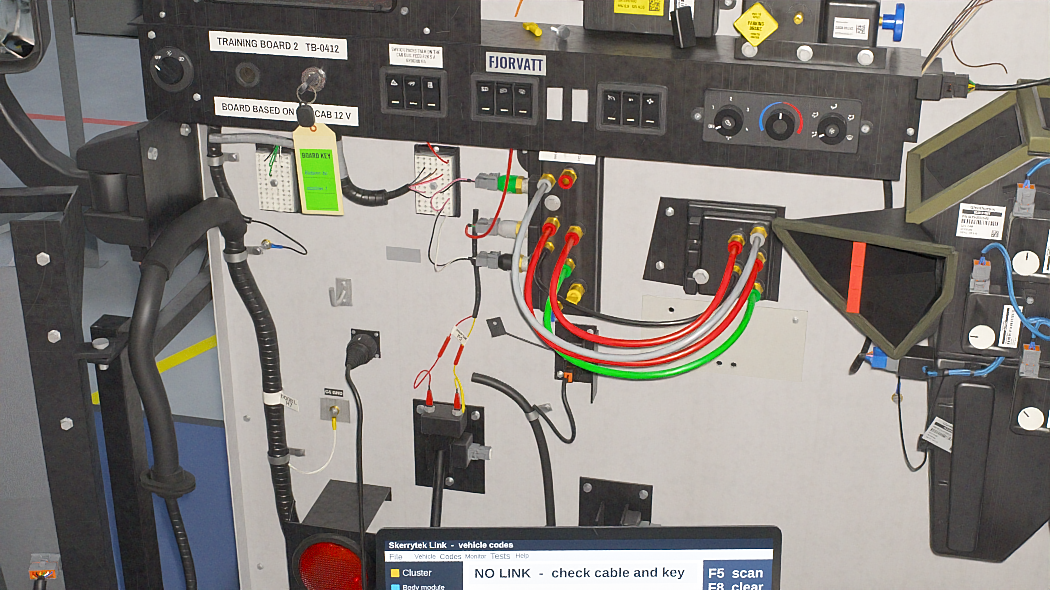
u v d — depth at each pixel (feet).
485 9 6.563
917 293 6.159
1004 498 6.152
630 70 6.121
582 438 7.345
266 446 7.786
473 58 6.249
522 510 7.596
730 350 6.968
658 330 7.007
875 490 7.106
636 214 6.801
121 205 6.796
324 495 7.639
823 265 6.038
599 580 4.421
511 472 7.517
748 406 7.073
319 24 6.353
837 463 7.092
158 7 6.484
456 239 7.053
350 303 7.311
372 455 7.661
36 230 6.006
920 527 7.134
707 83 6.072
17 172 6.851
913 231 5.995
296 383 7.584
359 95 6.431
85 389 6.389
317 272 7.293
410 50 6.293
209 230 7.211
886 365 6.049
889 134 5.992
